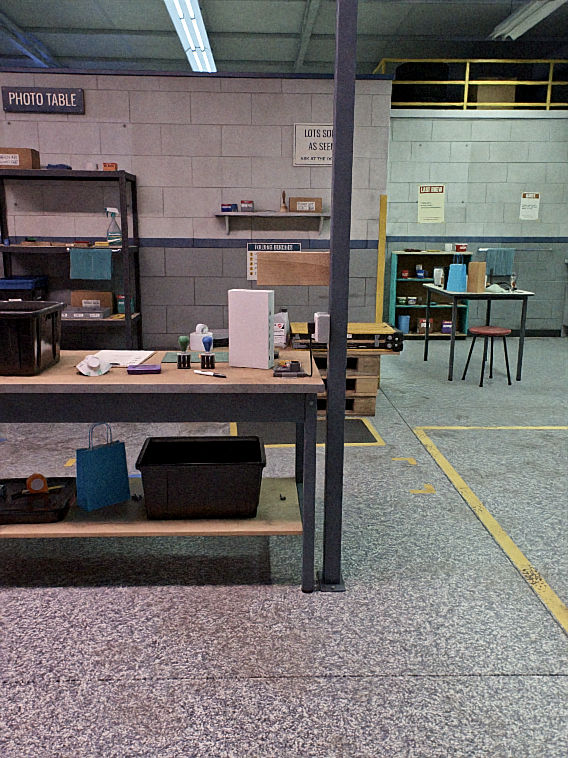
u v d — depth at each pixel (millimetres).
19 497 2557
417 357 6830
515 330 8164
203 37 7361
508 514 3088
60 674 1969
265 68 10893
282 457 3820
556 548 2766
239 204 5140
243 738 1728
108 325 4846
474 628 2208
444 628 2205
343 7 2046
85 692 1894
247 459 2707
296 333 4547
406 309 8057
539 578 2527
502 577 2531
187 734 1741
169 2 6193
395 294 7746
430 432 4315
